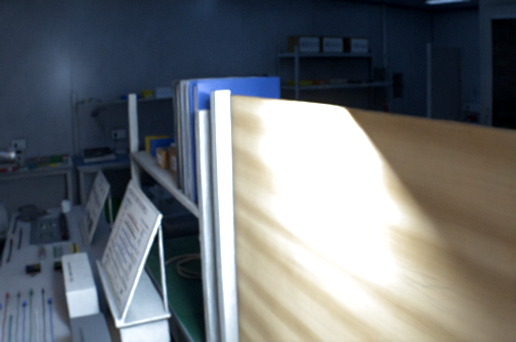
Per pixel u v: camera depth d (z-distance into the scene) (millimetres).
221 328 1198
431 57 4282
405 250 603
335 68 6645
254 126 1012
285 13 6148
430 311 558
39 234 2405
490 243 466
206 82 1278
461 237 508
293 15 6214
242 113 1065
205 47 5620
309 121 810
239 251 1139
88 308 1473
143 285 1483
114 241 1554
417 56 7535
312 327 840
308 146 819
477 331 480
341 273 746
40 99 4655
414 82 7539
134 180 2236
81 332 1193
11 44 4420
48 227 2528
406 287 602
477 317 482
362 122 677
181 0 5407
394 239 623
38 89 4634
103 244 2330
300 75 6349
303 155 836
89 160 4475
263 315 1037
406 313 602
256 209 1031
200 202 1267
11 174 4017
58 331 1452
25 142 4599
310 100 6467
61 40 4722
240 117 1077
